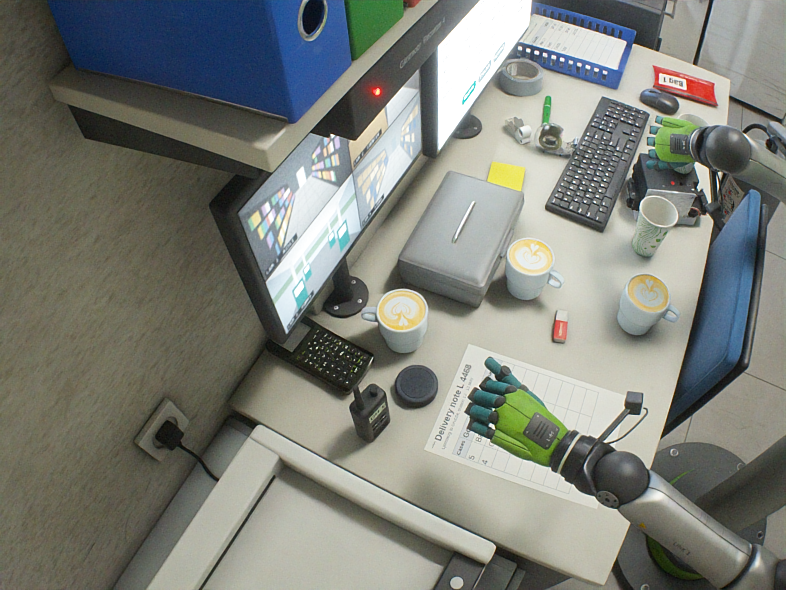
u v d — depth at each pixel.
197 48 0.357
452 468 0.886
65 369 0.608
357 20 0.391
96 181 0.562
